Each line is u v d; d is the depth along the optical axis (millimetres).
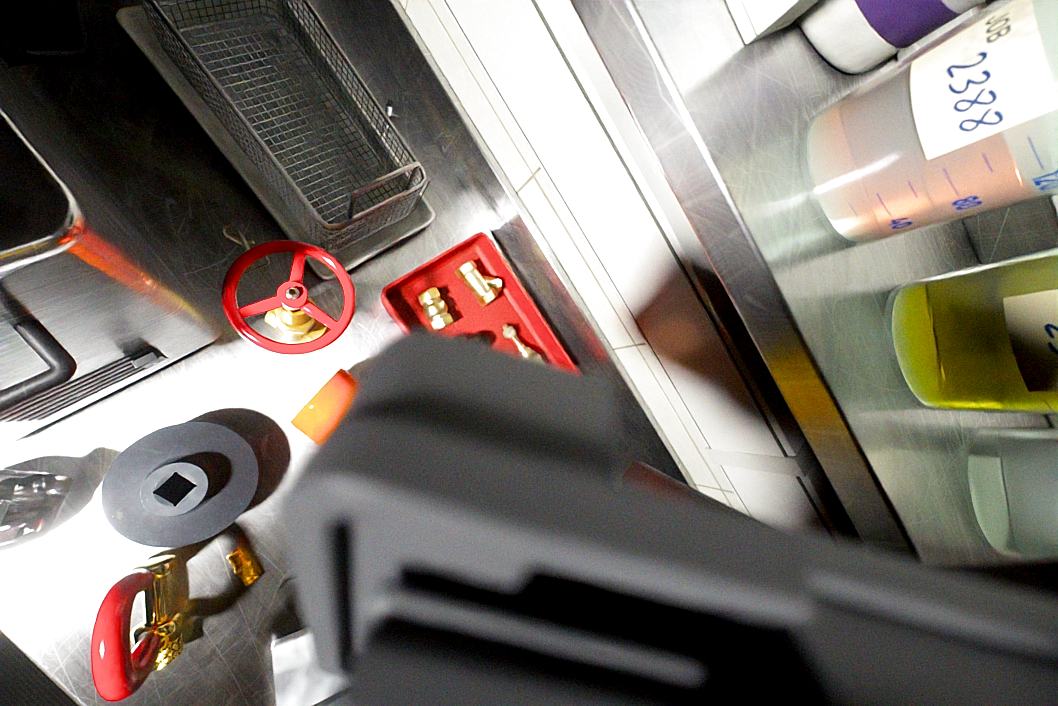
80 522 340
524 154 454
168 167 400
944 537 164
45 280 171
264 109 444
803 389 147
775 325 140
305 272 447
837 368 144
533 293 576
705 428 446
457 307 523
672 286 368
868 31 155
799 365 142
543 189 465
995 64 107
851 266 159
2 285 159
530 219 500
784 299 134
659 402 533
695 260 348
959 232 222
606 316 513
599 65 324
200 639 366
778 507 433
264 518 399
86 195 202
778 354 146
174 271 325
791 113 152
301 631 396
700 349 386
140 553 354
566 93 333
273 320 403
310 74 462
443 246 529
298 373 430
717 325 360
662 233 344
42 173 150
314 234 415
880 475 147
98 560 342
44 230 148
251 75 443
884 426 154
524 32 329
